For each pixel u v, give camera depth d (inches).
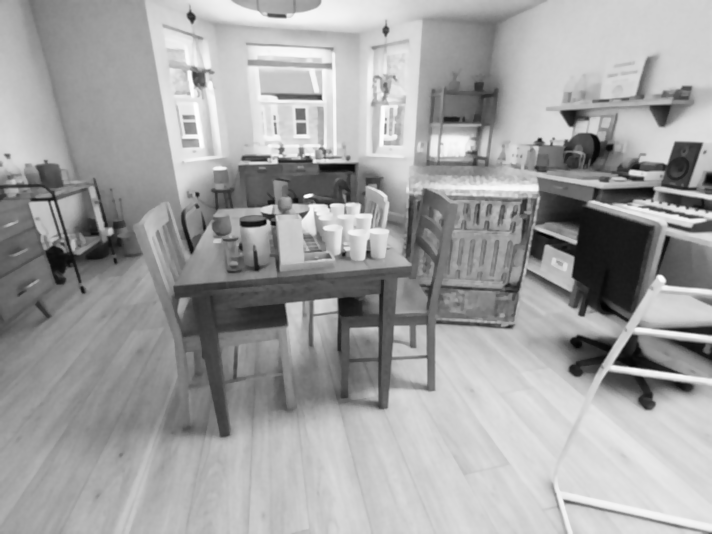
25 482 51.25
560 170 116.32
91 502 48.55
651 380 72.37
